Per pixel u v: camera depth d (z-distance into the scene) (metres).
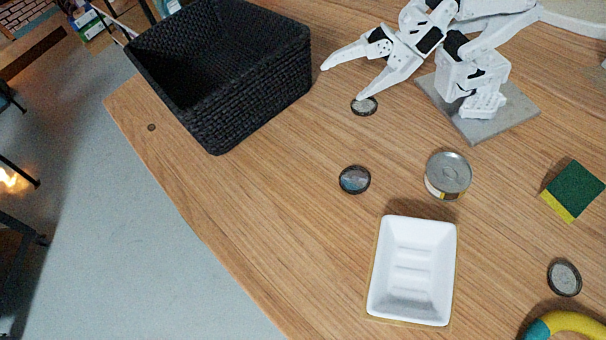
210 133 0.461
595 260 0.301
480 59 0.415
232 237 0.431
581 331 0.256
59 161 1.885
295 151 0.492
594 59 0.481
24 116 2.438
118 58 2.500
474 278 0.333
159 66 0.663
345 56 0.370
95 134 1.941
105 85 2.283
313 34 0.665
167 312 1.174
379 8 0.689
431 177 0.394
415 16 0.327
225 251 0.421
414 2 0.335
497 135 0.432
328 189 0.443
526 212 0.359
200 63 0.680
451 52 0.379
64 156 1.900
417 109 0.490
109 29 2.553
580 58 0.489
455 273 0.310
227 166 0.503
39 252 1.482
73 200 1.642
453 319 0.314
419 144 0.453
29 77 2.969
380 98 0.519
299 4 0.759
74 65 2.723
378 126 0.487
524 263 0.325
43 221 1.607
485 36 0.342
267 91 0.486
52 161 1.908
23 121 2.388
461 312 0.316
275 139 0.514
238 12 0.607
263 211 0.444
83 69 2.595
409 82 0.527
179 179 0.510
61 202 1.658
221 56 0.677
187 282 1.233
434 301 0.306
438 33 0.317
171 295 1.213
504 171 0.398
